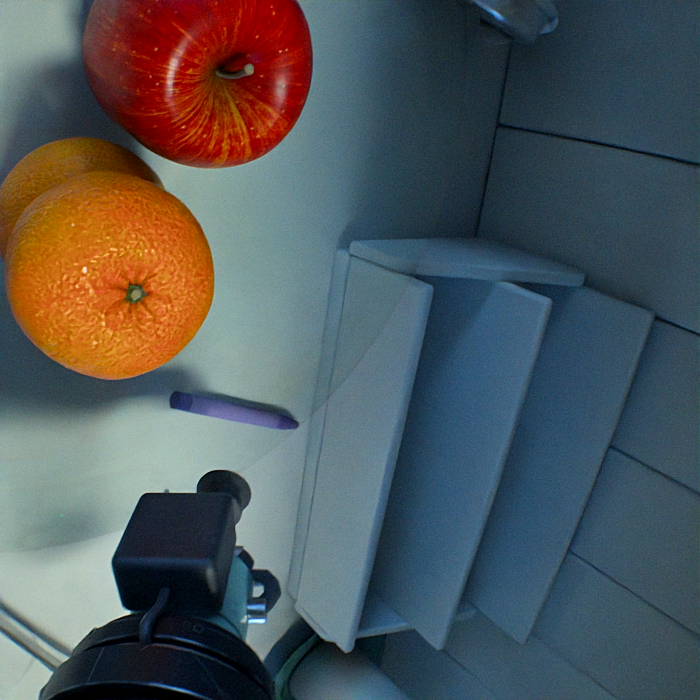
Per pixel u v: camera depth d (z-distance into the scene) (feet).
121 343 0.532
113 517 0.997
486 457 1.122
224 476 0.840
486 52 1.145
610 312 1.077
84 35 0.600
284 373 1.131
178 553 0.549
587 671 1.293
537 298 0.993
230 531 0.622
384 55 0.990
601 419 1.121
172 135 0.584
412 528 1.308
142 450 0.985
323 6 0.878
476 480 1.149
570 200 1.148
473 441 1.141
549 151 1.162
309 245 1.049
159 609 0.515
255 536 1.261
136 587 0.549
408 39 1.008
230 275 0.967
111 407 0.916
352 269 1.063
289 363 1.129
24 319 0.502
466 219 1.308
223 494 0.638
